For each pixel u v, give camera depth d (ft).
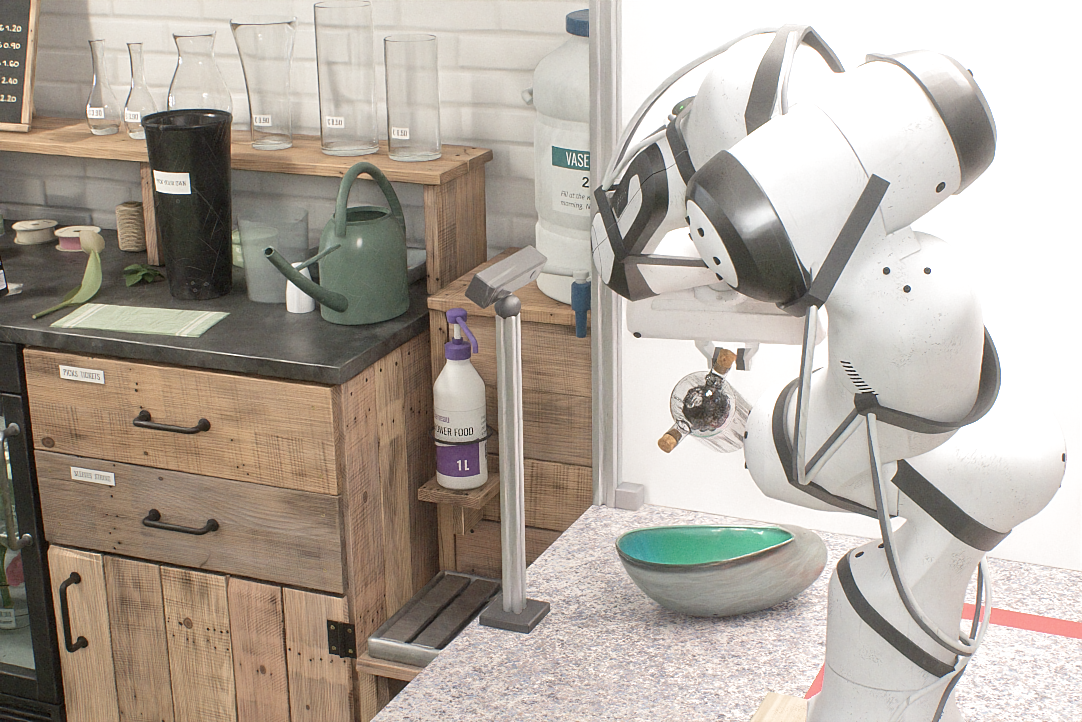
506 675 5.960
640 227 4.748
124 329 9.185
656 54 6.707
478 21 9.882
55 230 11.261
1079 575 6.606
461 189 9.796
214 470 9.080
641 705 5.753
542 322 9.049
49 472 9.529
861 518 6.942
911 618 4.702
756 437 4.700
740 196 3.779
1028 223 6.323
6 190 11.561
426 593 9.428
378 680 8.948
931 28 6.255
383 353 8.990
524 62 9.844
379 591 9.326
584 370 9.035
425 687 5.892
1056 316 6.383
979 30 6.189
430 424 9.698
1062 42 6.087
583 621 6.325
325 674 9.212
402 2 10.033
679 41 6.654
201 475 9.133
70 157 11.280
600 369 7.117
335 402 8.705
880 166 3.776
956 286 3.860
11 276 10.244
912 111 3.795
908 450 4.295
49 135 10.593
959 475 4.538
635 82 6.777
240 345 8.931
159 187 9.522
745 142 3.880
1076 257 6.290
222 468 9.055
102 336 9.117
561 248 8.945
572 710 5.731
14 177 11.511
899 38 6.312
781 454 4.620
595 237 5.173
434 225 9.564
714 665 5.999
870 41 6.358
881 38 6.339
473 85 10.016
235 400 8.890
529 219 10.142
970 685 5.838
